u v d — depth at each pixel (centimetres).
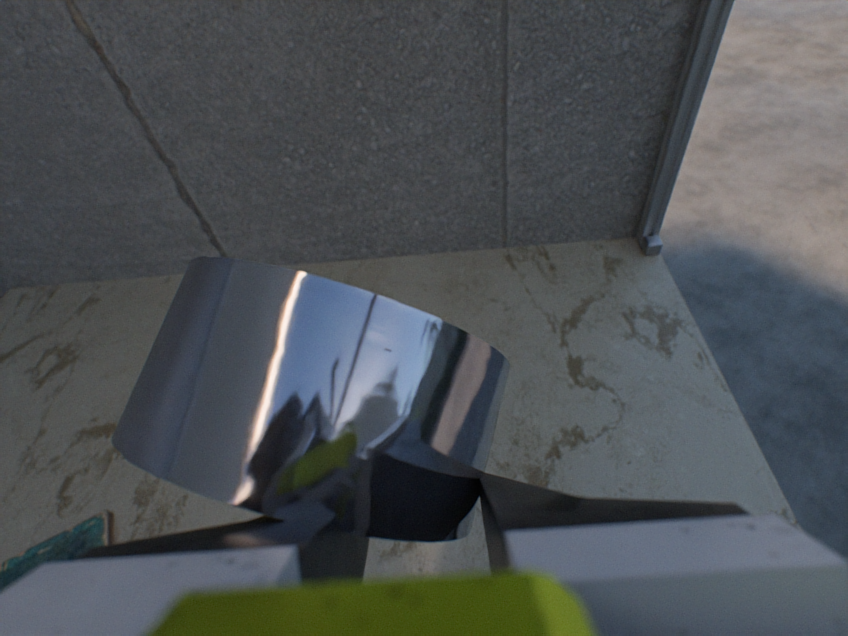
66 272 65.6
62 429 48.6
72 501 42.5
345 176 52.4
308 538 6.8
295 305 8.8
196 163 51.7
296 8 39.9
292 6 39.8
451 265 58.8
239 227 58.5
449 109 46.2
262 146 49.9
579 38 41.1
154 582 5.6
